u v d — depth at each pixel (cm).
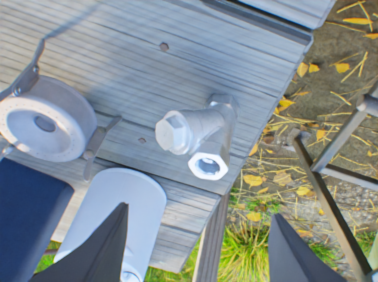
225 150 25.8
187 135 24.9
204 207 40.3
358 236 182.1
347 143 140.8
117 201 34.1
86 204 34.5
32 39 27.8
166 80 29.0
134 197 35.0
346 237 82.8
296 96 127.3
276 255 12.2
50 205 37.8
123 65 28.5
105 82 29.8
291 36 25.1
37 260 35.1
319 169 112.9
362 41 111.4
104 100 31.2
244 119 30.8
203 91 29.3
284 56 26.3
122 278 31.6
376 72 118.2
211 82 28.6
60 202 38.7
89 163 28.3
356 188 157.9
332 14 106.8
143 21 25.7
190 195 39.1
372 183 122.7
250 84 28.3
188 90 29.4
